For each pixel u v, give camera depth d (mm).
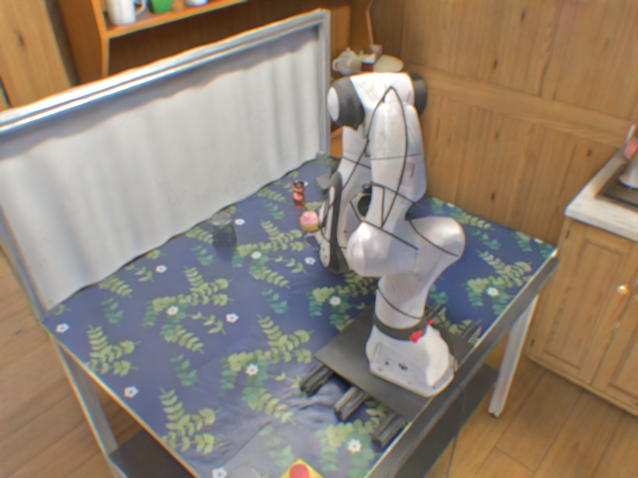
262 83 1864
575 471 2095
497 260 1715
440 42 2677
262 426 1252
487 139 2758
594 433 2224
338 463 1178
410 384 1285
